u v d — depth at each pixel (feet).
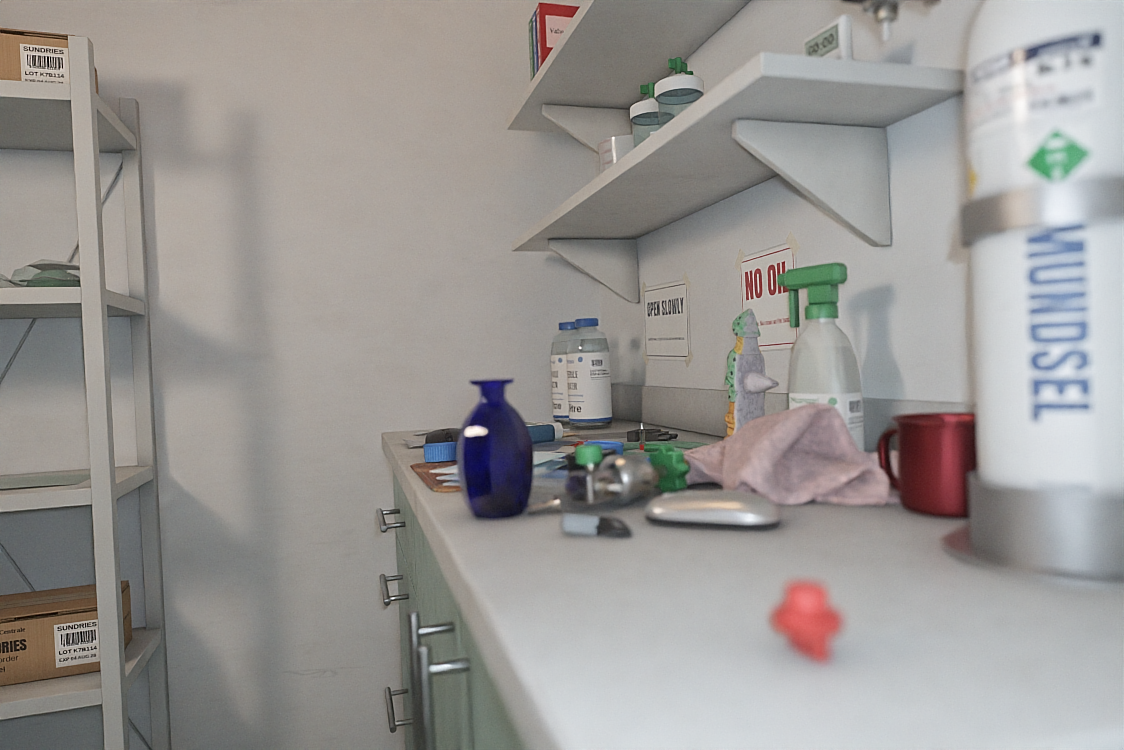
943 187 2.556
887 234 2.793
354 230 5.453
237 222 5.223
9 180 4.825
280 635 5.310
